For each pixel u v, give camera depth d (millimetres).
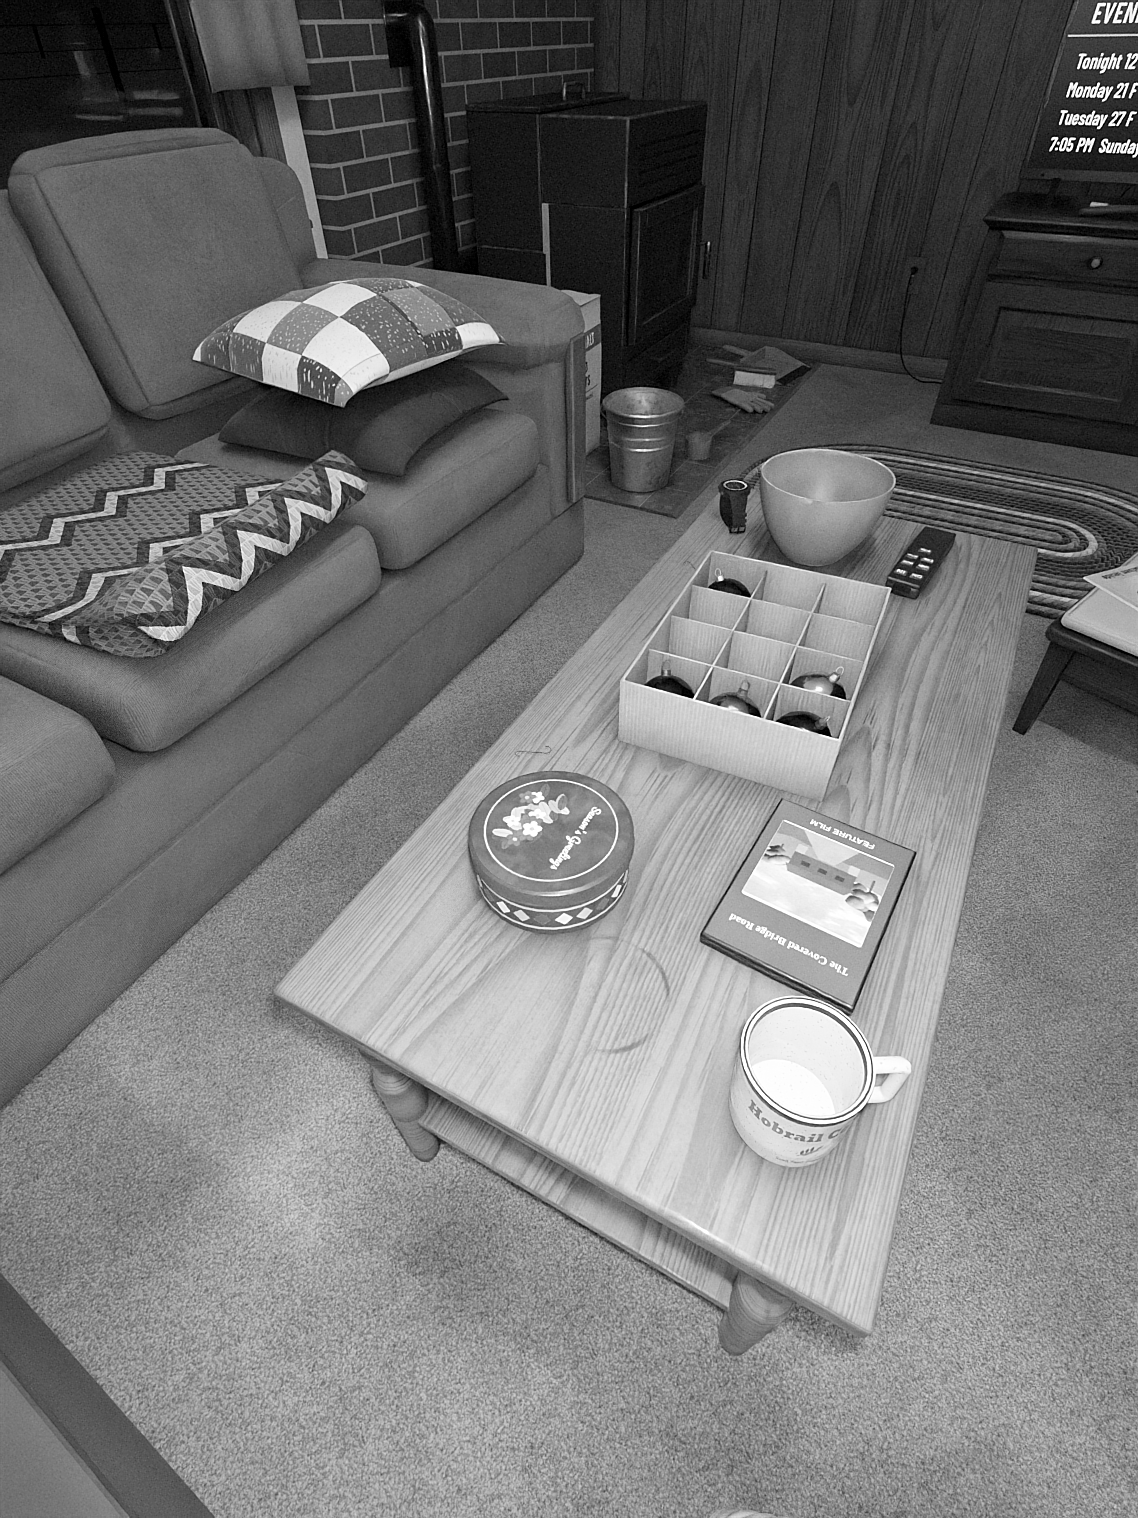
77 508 1188
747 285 3079
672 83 2791
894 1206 519
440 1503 726
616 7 2732
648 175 2199
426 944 671
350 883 1253
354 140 2042
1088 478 2313
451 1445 756
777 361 3095
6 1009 945
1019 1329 817
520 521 1678
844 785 804
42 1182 933
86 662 968
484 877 659
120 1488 569
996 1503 722
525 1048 602
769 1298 609
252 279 1512
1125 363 2281
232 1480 740
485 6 2292
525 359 1555
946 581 1092
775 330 3132
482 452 1447
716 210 2970
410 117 2180
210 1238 888
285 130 1943
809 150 2722
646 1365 799
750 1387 785
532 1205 909
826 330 3044
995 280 2318
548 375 1578
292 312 1263
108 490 1233
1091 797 1371
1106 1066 1020
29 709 899
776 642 865
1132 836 1305
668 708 796
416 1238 886
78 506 1193
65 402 1274
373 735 1436
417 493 1320
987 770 818
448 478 1374
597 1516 718
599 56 2845
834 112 2626
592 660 967
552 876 646
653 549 2035
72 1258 875
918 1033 607
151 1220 902
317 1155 952
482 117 2180
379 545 1307
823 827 743
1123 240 2122
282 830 1294
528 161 2194
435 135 2179
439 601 1503
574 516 1878
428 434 1348
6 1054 966
